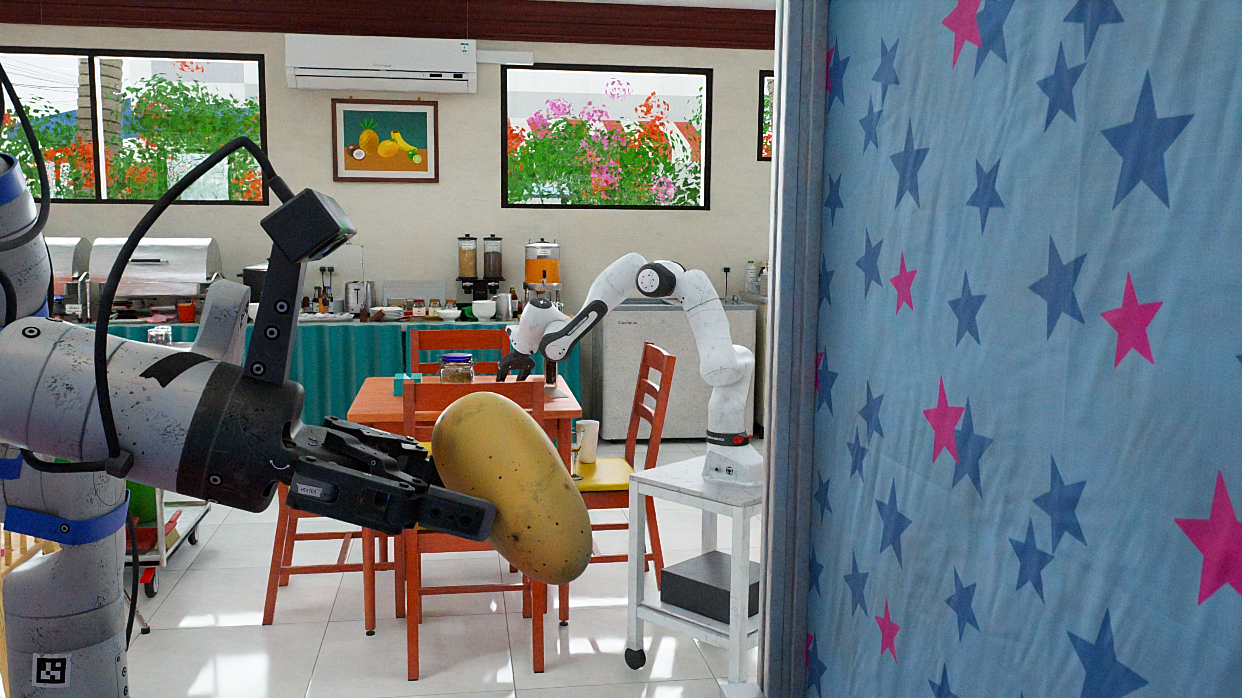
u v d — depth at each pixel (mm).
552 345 3232
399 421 3361
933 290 779
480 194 6614
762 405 6483
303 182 6443
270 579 3535
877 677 891
